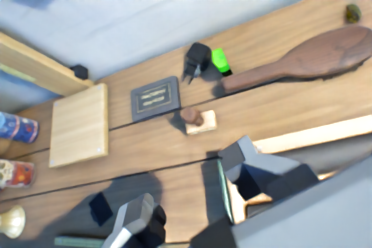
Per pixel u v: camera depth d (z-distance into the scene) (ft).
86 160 1.956
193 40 1.895
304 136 1.308
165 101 1.730
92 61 1.973
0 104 2.419
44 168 2.132
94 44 1.787
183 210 1.516
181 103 1.739
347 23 1.423
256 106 1.511
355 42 1.237
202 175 1.530
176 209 1.537
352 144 1.043
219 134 1.558
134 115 1.811
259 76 1.377
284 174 0.234
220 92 1.638
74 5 1.442
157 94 1.776
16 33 1.580
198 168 1.553
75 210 1.863
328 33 1.315
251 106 1.524
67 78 1.913
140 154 1.760
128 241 0.321
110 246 0.301
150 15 1.598
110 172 1.825
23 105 2.503
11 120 2.087
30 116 2.425
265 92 1.512
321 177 1.222
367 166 0.166
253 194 0.314
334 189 0.165
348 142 1.057
